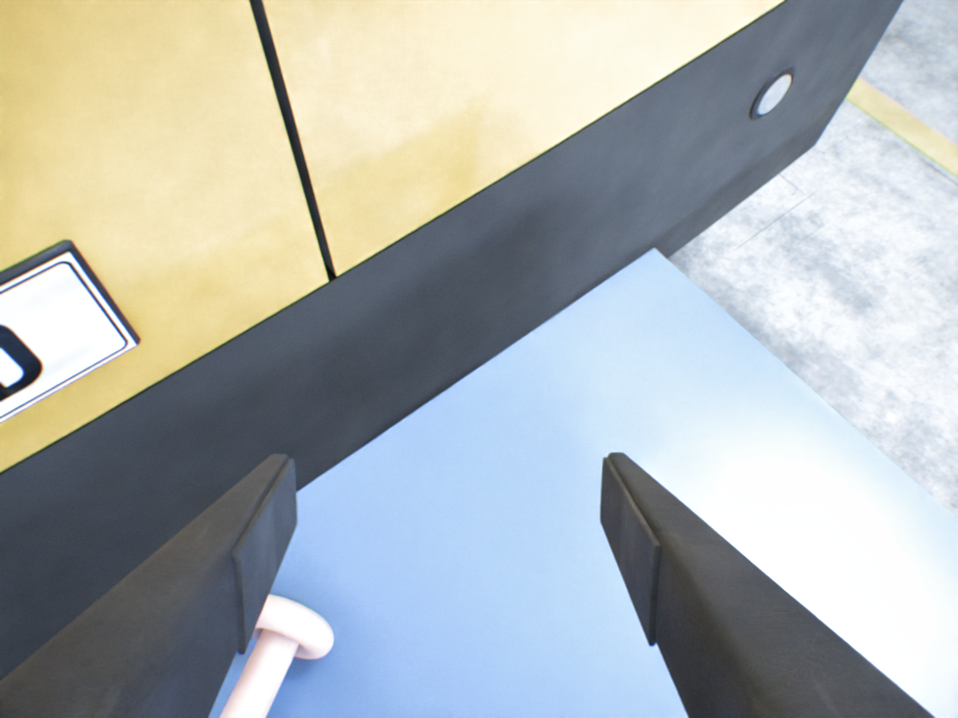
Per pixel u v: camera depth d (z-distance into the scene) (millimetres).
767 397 701
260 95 516
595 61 731
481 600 612
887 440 1516
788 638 100
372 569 623
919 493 659
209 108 499
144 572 116
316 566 623
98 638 98
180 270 580
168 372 651
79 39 420
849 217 1779
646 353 721
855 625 607
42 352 545
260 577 139
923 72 2008
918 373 1587
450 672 587
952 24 2097
